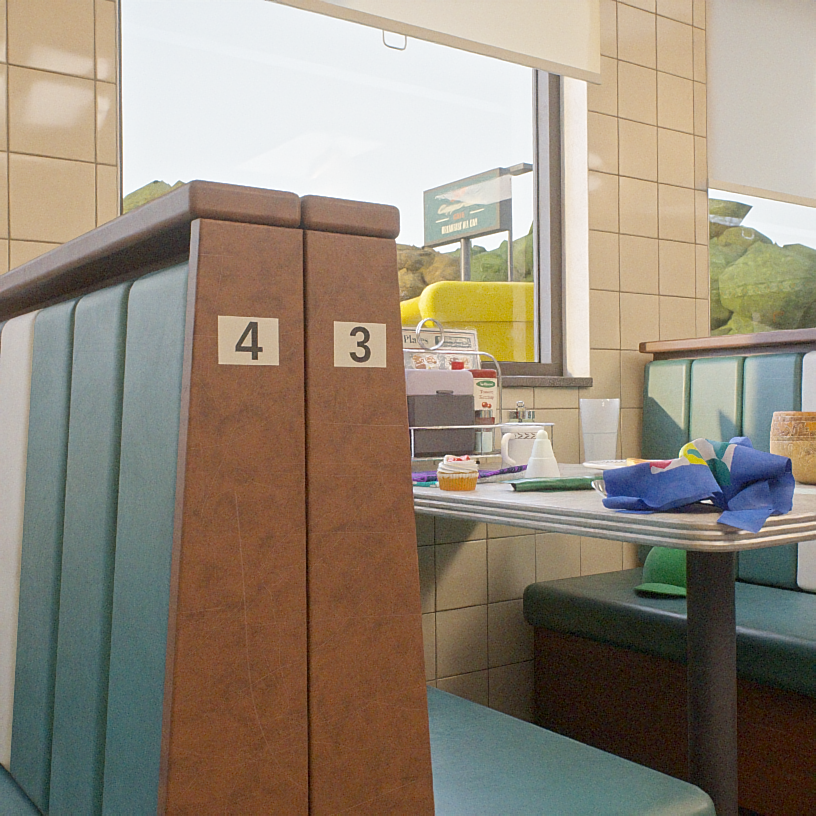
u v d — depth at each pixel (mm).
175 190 754
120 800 812
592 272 2579
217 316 738
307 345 783
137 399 831
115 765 826
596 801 1048
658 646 2023
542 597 2310
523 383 2417
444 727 1297
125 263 953
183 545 721
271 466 762
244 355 749
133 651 807
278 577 765
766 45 2975
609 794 1067
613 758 1176
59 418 1017
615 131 2632
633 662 2145
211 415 734
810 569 2193
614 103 2631
